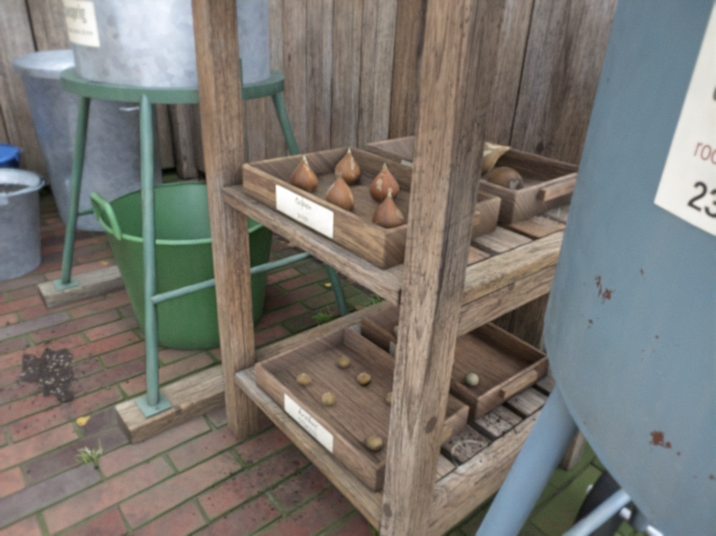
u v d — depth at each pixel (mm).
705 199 212
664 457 242
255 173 745
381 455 798
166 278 1162
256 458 1001
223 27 727
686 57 221
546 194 744
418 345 552
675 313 231
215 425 1073
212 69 739
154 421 1024
